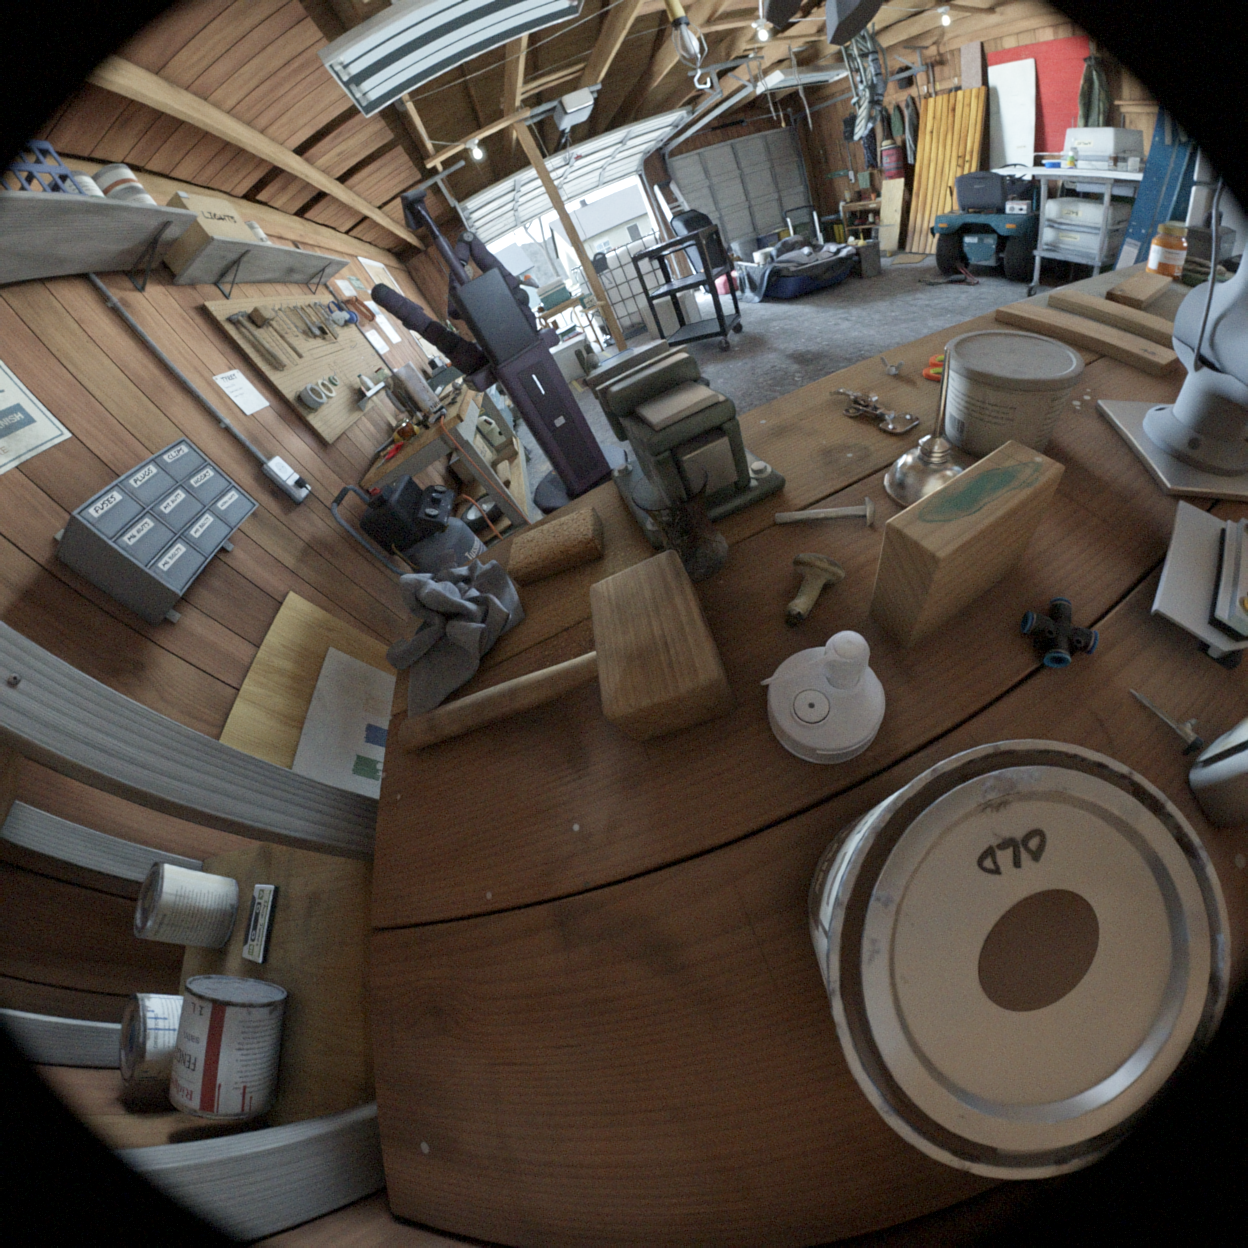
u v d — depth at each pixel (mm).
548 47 1848
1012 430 219
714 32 1957
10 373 284
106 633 463
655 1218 70
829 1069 100
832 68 2020
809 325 2773
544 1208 81
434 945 207
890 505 276
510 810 255
